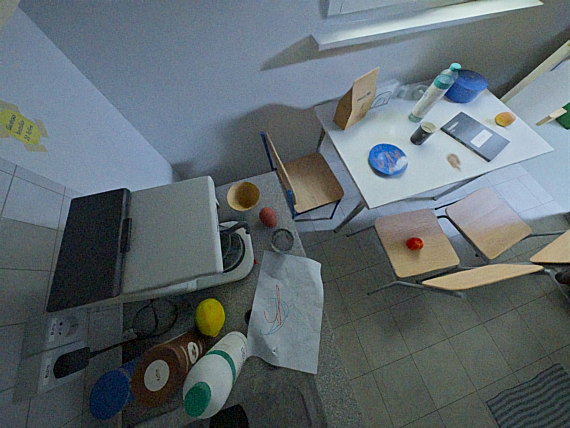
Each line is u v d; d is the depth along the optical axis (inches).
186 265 11.49
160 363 14.84
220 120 40.54
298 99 41.84
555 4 39.41
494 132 39.45
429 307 52.26
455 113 42.62
